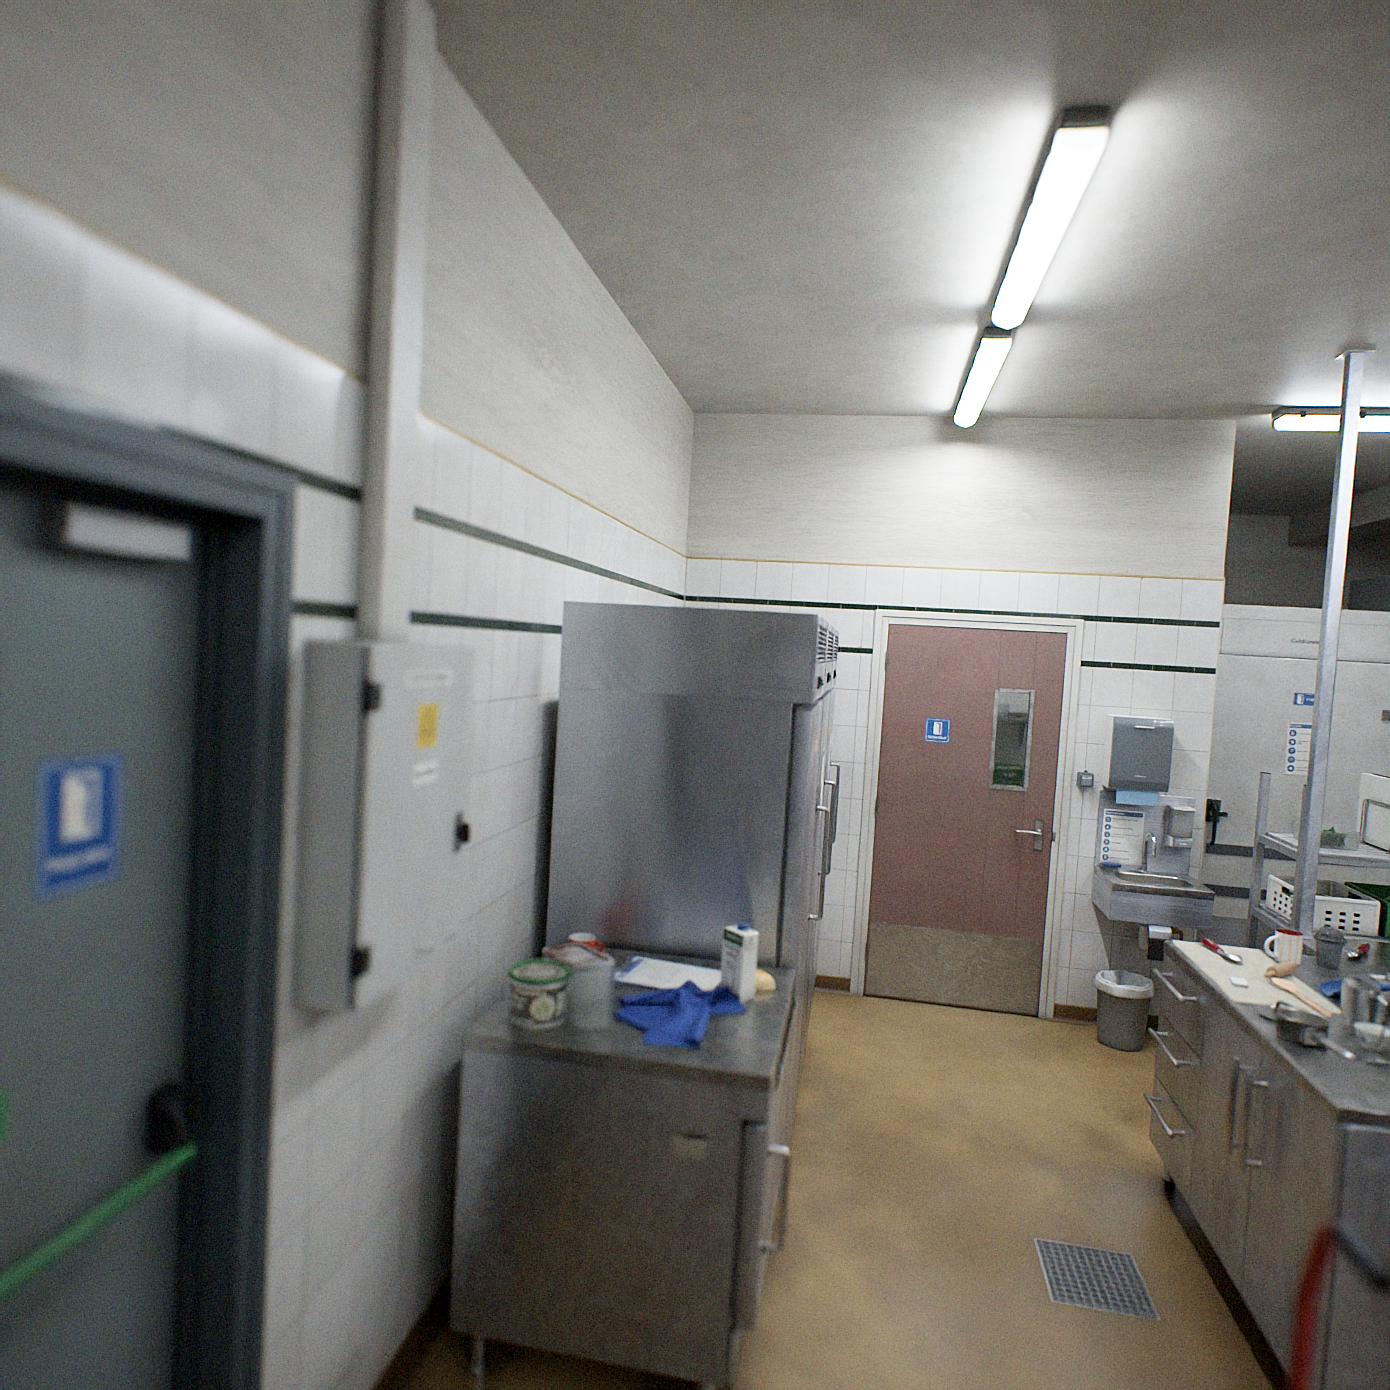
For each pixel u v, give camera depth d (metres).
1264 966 3.148
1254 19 1.822
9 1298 1.315
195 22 1.367
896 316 3.522
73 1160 1.410
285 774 1.679
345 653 1.708
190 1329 1.652
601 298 3.376
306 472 1.692
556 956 2.551
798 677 2.863
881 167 2.456
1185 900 4.427
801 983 3.323
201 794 1.604
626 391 3.785
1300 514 7.116
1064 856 4.871
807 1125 3.670
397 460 1.901
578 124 2.336
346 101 1.751
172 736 1.554
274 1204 1.746
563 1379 2.341
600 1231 2.233
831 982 5.125
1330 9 1.783
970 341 3.749
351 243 1.798
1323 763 3.675
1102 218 2.662
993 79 2.058
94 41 1.200
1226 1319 2.703
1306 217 2.587
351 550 1.855
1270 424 4.708
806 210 2.719
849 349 3.935
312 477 1.711
